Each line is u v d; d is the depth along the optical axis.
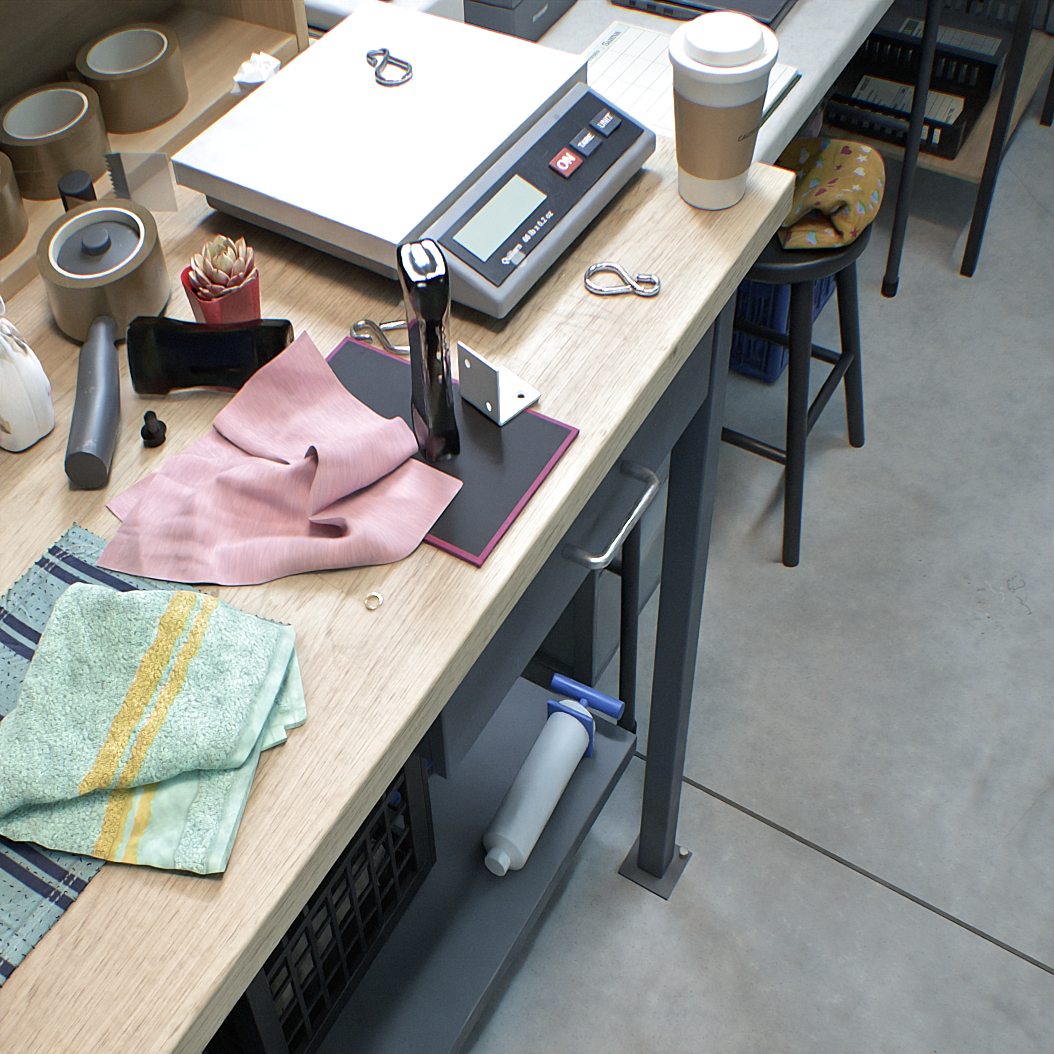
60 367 1.026
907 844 1.751
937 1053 1.577
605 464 0.927
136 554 0.884
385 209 0.998
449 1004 1.459
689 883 1.752
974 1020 1.596
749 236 1.038
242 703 0.764
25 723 0.738
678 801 1.674
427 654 0.812
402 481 0.899
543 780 1.550
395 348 0.987
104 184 1.150
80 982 0.701
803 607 2.015
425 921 1.524
